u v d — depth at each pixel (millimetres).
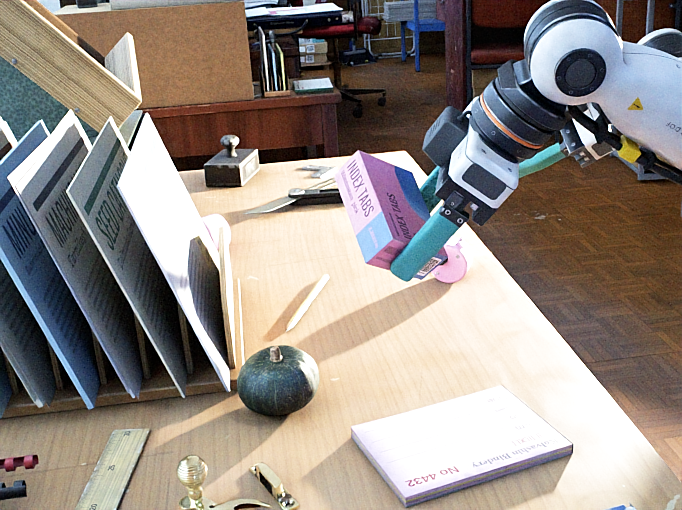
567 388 779
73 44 1035
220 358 802
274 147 2371
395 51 7495
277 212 1298
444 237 686
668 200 3504
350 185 746
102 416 777
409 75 6572
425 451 683
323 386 806
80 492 673
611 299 2656
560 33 608
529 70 642
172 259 778
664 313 2546
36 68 1035
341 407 769
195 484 624
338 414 759
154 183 843
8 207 754
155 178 858
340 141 4735
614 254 2995
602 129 665
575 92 624
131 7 2192
